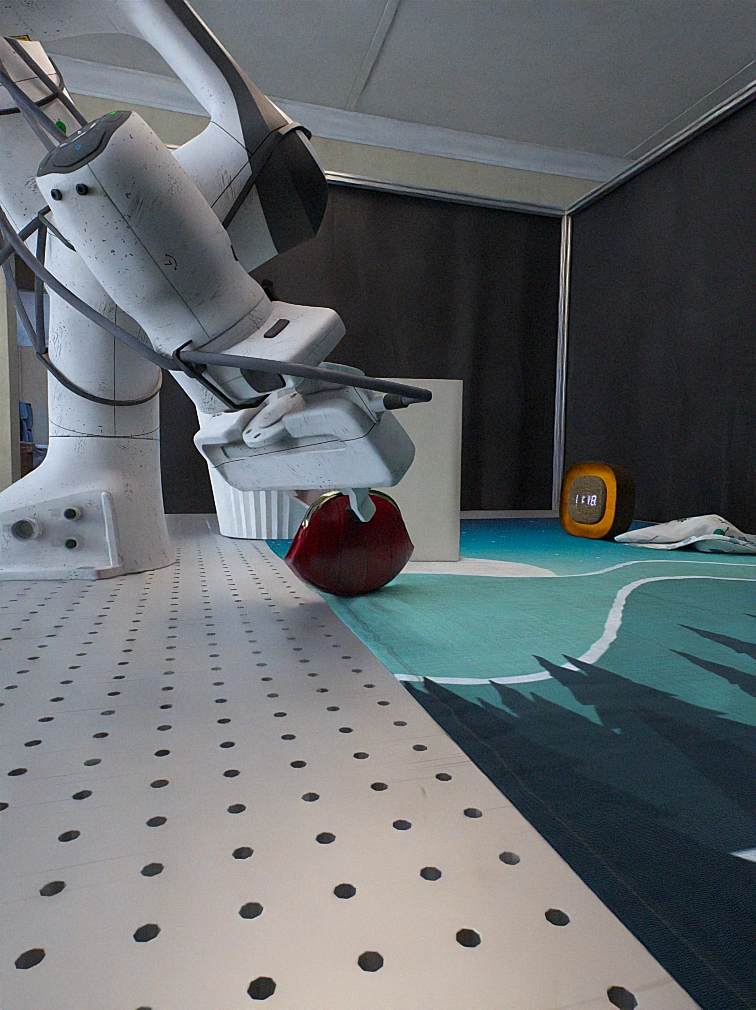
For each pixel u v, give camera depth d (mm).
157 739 266
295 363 395
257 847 193
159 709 298
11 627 442
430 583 606
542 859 189
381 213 1520
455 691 322
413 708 303
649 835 201
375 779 235
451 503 748
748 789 231
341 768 243
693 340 1268
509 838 199
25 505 630
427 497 745
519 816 212
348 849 192
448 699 311
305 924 162
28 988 143
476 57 2054
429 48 2013
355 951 153
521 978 146
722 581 648
